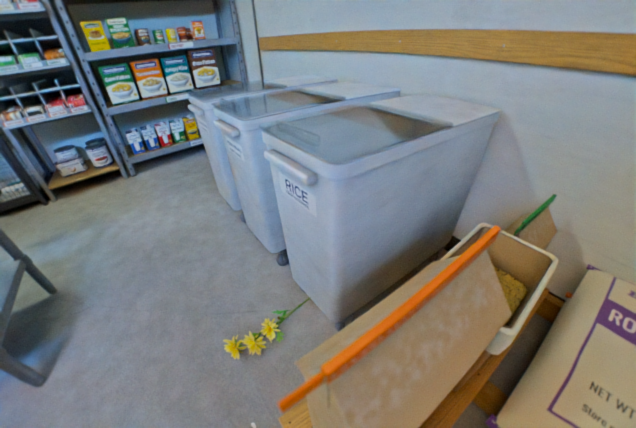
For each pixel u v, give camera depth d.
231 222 1.530
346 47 1.263
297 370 0.842
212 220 1.553
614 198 0.679
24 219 1.650
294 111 0.843
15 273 0.898
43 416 0.711
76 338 0.931
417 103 0.868
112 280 1.178
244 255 1.302
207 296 1.100
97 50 1.675
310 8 1.368
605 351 0.478
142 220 1.581
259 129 0.809
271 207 0.998
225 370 0.844
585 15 0.587
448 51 0.889
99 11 1.792
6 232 1.529
